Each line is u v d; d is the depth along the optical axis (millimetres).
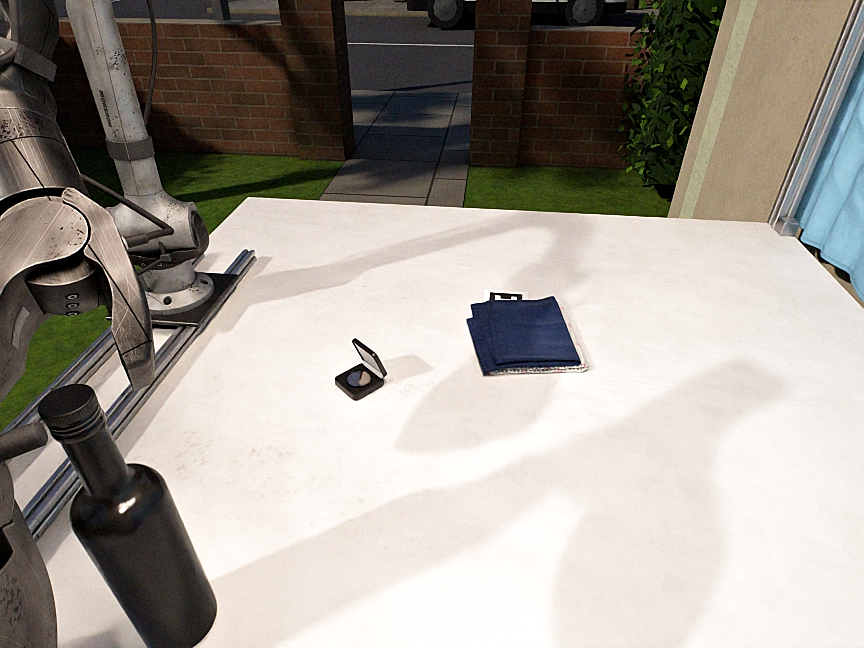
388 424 617
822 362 710
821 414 632
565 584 465
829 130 925
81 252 351
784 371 695
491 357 700
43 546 493
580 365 686
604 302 825
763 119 1324
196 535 502
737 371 694
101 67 605
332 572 473
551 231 1024
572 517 519
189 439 598
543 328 743
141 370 359
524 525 512
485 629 435
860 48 853
